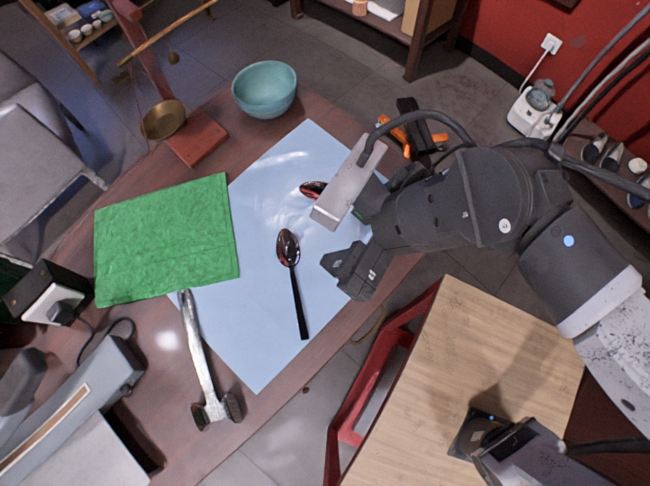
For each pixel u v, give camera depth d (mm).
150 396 495
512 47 1603
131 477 400
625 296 134
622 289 135
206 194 607
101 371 458
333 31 1961
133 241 579
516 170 167
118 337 506
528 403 487
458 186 203
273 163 634
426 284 1426
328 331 534
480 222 193
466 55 1899
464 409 491
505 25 1526
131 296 545
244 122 669
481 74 1841
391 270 566
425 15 1339
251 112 613
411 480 453
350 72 1825
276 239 566
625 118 1376
